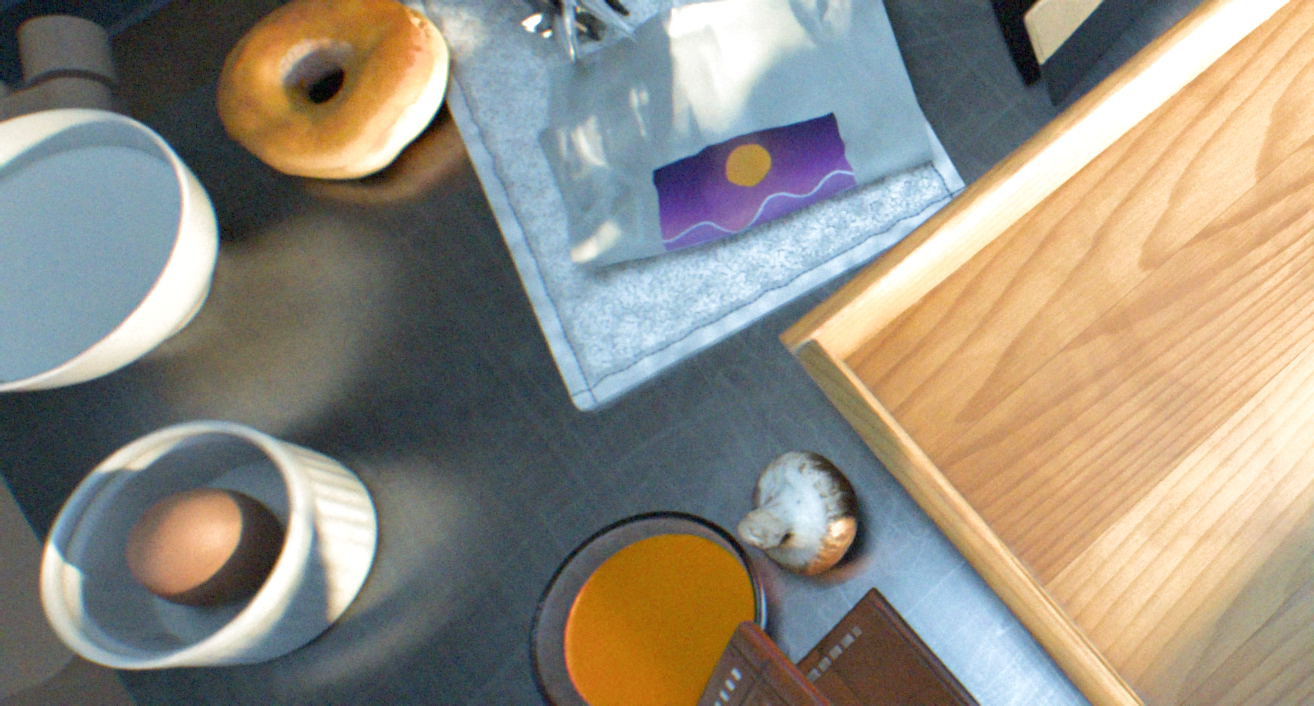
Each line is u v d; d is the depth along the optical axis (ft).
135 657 1.373
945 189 1.739
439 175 1.748
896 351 1.638
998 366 1.633
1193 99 1.777
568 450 1.614
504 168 1.740
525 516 1.583
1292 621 1.525
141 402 1.627
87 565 1.445
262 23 1.737
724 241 1.706
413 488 1.594
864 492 1.601
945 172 1.749
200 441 1.487
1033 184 1.660
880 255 1.569
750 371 1.655
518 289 1.691
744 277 1.688
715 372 1.654
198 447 1.497
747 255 1.700
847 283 1.552
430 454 1.609
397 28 1.728
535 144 1.753
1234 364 1.639
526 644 1.529
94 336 1.536
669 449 1.617
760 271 1.692
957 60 1.826
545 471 1.604
